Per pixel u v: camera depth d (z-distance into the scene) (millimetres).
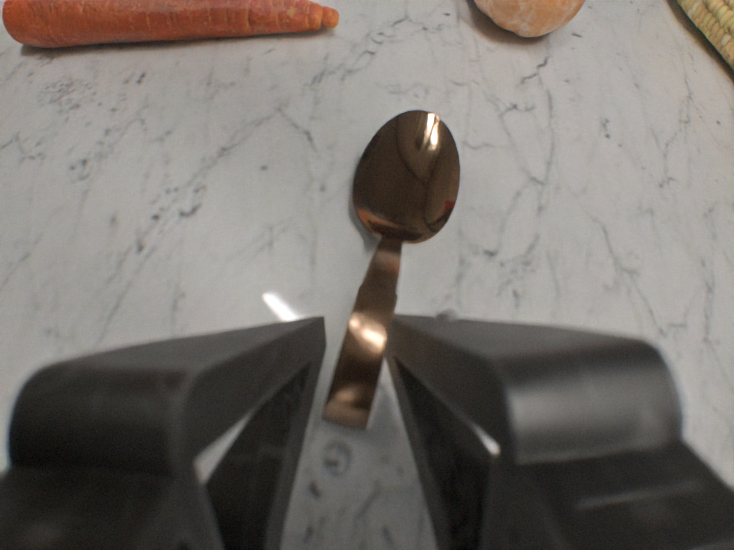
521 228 145
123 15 157
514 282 136
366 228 133
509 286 135
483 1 178
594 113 174
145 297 125
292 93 165
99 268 128
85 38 162
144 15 158
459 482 65
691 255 146
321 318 106
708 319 135
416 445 76
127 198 140
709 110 185
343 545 101
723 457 115
